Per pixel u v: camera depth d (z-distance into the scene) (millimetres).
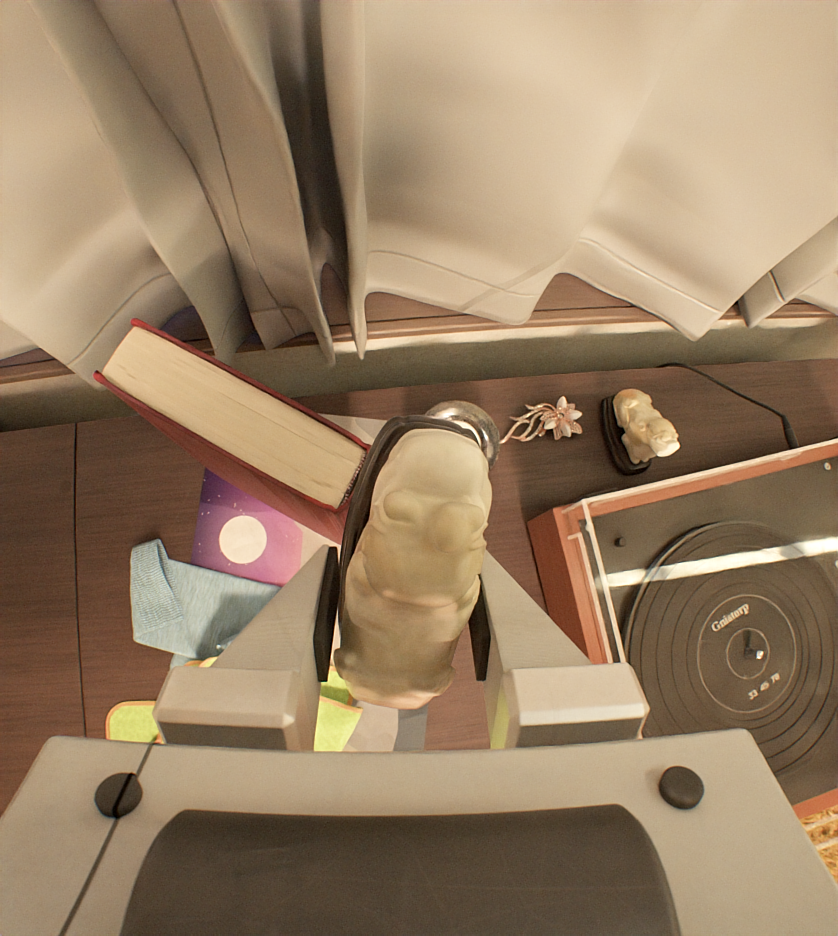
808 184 316
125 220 365
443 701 460
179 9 196
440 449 86
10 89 247
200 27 205
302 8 262
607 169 312
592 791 71
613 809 60
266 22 235
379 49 266
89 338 416
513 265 417
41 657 444
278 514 485
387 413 511
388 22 251
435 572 92
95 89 201
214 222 344
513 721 85
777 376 548
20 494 473
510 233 384
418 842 55
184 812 59
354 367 613
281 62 276
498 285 450
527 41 244
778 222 351
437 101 292
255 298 418
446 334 560
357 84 213
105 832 63
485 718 459
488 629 114
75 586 460
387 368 627
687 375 540
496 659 105
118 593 461
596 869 51
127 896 57
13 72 242
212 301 384
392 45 263
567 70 253
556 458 512
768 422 535
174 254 319
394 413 511
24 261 316
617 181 399
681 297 471
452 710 459
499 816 60
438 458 85
